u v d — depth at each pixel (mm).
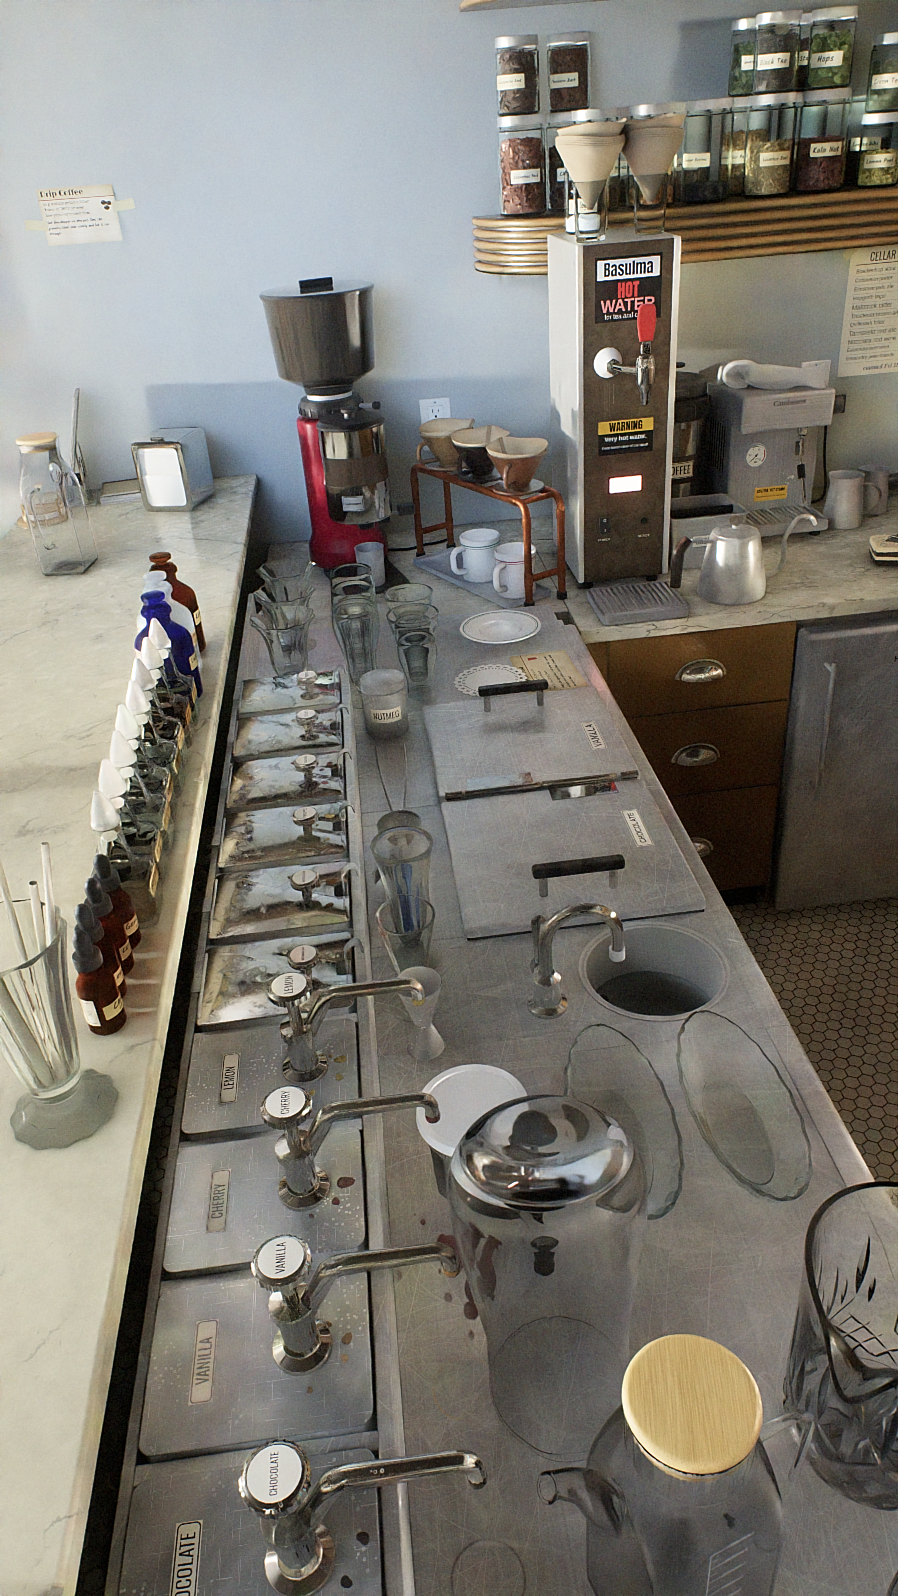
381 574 2268
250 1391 716
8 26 2026
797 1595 675
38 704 1516
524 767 1528
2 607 1861
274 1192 851
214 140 2156
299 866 1231
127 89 2097
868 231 2142
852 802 2297
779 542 2349
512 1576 695
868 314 2464
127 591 1884
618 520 2114
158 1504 660
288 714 1561
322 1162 873
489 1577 695
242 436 2461
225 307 2317
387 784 1554
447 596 2219
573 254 1877
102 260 2246
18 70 2063
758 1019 1102
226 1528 646
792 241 2142
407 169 2217
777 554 2288
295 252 2276
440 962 1213
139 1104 862
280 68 2105
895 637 2097
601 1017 1120
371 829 1456
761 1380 790
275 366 2390
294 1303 706
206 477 2321
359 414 2160
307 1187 834
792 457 2368
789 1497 722
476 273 2334
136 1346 1703
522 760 1545
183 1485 669
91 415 2403
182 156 2164
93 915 959
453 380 2445
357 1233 814
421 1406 792
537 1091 1041
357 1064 991
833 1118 988
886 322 2477
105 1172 807
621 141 1787
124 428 2425
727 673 2138
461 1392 798
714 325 2442
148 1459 693
